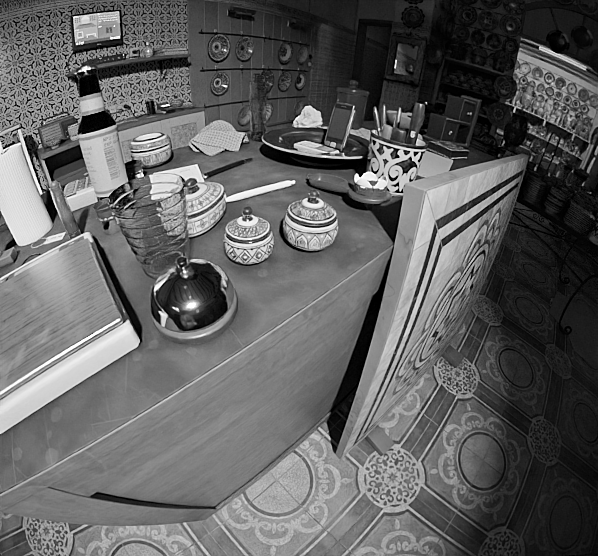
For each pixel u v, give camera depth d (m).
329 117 3.716
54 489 0.128
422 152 0.412
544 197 1.291
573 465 0.714
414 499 0.767
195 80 1.839
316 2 2.285
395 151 0.409
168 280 0.204
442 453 0.902
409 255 0.333
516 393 1.086
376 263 0.337
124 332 0.187
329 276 0.291
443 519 0.690
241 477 0.602
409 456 0.904
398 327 0.441
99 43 1.076
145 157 0.491
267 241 0.280
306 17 2.320
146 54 1.367
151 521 0.323
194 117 1.733
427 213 0.308
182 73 1.730
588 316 1.509
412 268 0.354
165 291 0.200
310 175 0.468
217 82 1.988
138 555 0.535
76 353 0.163
